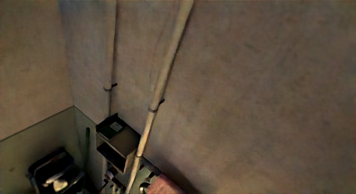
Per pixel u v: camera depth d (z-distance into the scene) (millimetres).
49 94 1024
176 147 809
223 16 441
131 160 885
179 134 753
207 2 446
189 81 593
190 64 560
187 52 546
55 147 1341
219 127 615
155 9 537
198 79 570
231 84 515
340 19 332
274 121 496
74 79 1055
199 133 683
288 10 367
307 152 485
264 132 529
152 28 575
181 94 640
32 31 766
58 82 1029
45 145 1237
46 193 1204
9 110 880
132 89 787
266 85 462
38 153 1224
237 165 652
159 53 608
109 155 979
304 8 352
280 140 512
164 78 534
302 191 552
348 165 443
